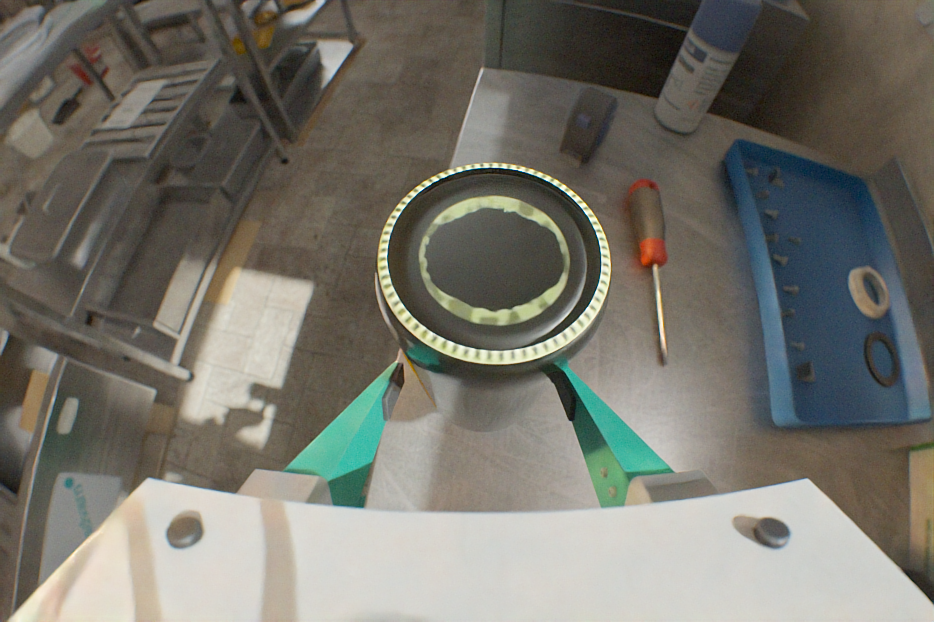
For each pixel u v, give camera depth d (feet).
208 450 3.543
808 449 1.053
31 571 1.646
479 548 0.166
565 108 1.555
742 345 1.183
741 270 1.290
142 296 3.574
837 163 1.574
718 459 1.047
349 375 3.914
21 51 1.387
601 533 0.173
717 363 1.158
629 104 1.591
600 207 1.360
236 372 3.869
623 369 1.145
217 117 5.369
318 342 4.030
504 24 2.157
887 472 1.011
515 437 1.066
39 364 3.094
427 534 0.174
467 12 6.534
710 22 1.062
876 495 0.983
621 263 1.278
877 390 1.119
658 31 1.978
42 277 2.233
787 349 1.060
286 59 5.485
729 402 1.112
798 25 1.619
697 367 1.152
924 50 1.145
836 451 1.048
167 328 3.239
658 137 1.519
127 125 2.762
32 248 1.956
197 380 3.811
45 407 2.144
